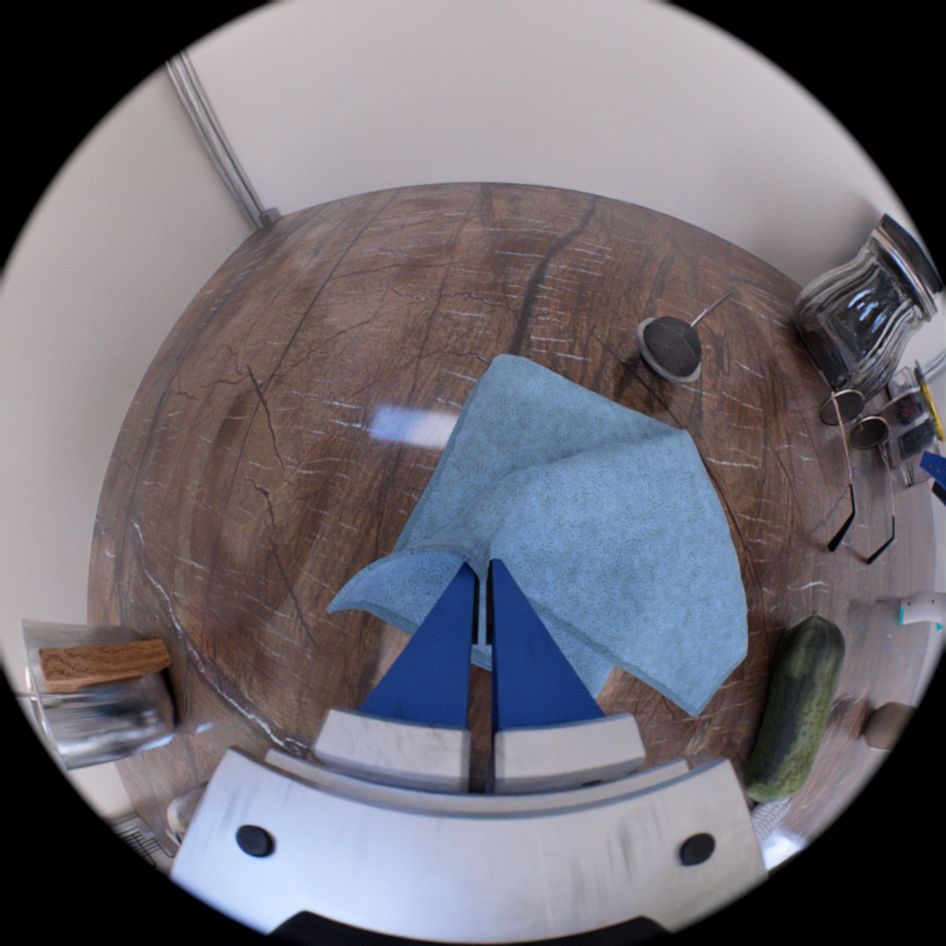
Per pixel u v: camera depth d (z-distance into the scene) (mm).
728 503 132
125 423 214
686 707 96
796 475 130
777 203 126
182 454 178
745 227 196
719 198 181
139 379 232
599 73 88
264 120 140
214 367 207
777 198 119
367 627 130
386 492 152
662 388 159
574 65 87
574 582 122
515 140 214
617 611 114
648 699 104
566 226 228
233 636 130
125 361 199
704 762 79
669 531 122
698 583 114
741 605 102
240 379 194
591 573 123
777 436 141
